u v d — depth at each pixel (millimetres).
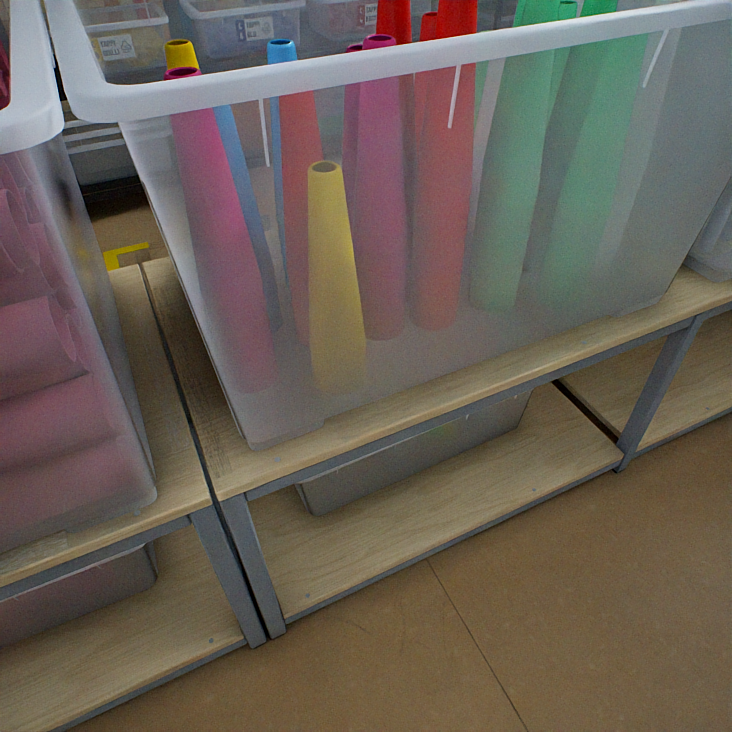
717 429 1266
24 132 312
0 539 542
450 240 690
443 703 874
